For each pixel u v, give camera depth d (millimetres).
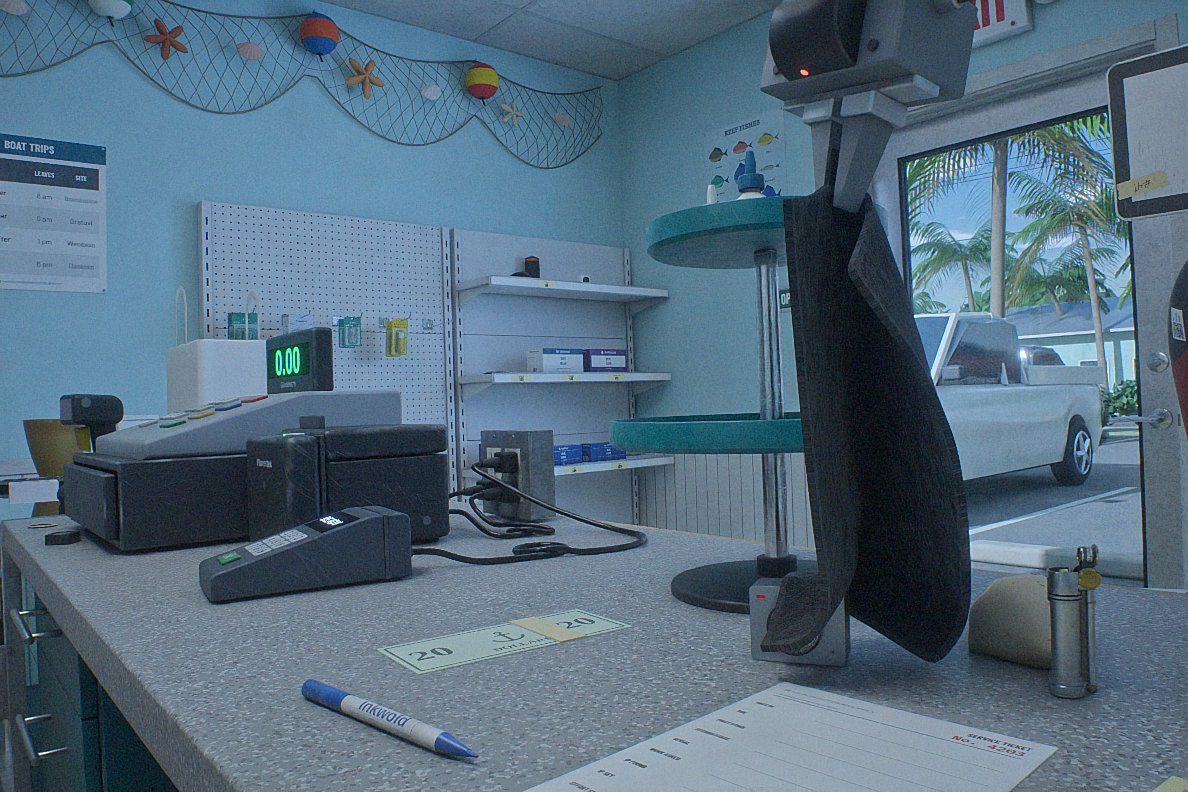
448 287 3283
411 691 459
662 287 3759
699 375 3594
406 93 3266
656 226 649
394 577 758
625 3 3179
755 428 554
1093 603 409
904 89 424
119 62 2619
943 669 461
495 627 586
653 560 817
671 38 3508
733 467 3455
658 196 3770
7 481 1881
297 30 2996
